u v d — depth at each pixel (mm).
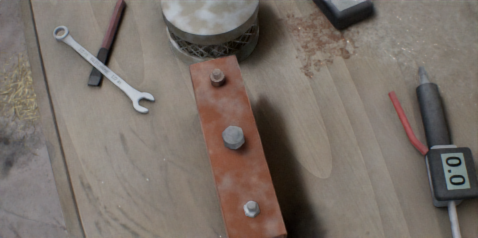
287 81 664
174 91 665
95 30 721
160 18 724
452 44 680
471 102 636
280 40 696
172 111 651
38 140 1671
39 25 732
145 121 646
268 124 636
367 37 691
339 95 650
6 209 1557
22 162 1634
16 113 1726
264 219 473
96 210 592
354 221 571
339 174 600
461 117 627
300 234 567
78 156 627
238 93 539
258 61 681
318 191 591
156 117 648
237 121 523
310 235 566
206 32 614
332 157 610
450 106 635
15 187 1593
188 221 581
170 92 664
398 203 578
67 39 691
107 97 666
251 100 653
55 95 671
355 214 575
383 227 566
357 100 646
